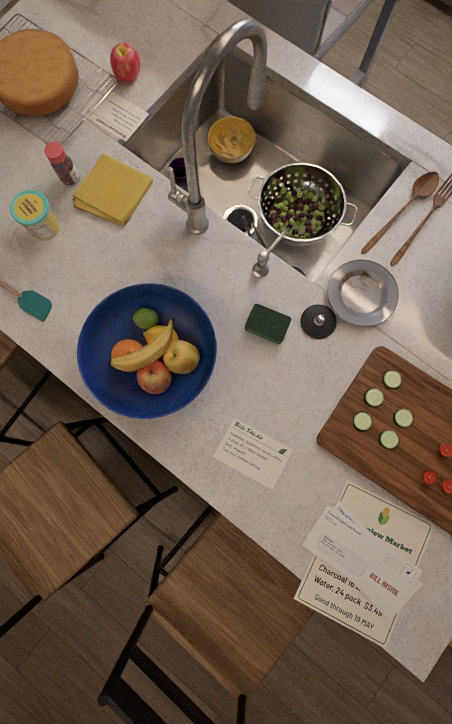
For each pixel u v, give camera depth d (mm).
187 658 1678
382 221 1011
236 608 1129
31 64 1035
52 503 1184
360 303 971
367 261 976
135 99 1082
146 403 912
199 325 924
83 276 997
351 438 903
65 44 1048
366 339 960
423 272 987
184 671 1670
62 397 1873
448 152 1042
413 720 1630
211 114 1348
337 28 1322
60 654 1687
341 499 895
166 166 1320
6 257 1009
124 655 919
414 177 1031
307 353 956
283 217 1210
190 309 916
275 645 1111
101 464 1818
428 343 956
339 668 1664
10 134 1069
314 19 1190
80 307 983
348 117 1064
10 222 1025
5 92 1023
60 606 1719
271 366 952
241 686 1095
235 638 1116
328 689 1651
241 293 984
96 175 1031
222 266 996
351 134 1096
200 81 635
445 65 2151
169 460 918
